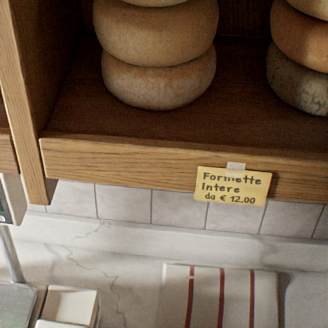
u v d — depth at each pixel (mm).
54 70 586
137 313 951
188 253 1003
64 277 1029
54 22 569
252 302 926
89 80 625
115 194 951
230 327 897
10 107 521
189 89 541
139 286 993
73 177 572
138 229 986
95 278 1019
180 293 963
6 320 854
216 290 957
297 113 543
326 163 472
